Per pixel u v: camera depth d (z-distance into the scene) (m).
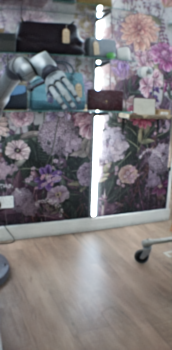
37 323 1.445
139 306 1.596
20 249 2.225
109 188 2.575
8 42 1.791
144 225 2.724
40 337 1.346
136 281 1.843
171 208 3.173
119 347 1.291
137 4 2.303
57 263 2.048
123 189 2.623
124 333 1.385
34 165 2.318
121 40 2.329
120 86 2.412
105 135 2.460
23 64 1.088
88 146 2.431
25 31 1.876
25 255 2.139
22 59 1.195
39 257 2.120
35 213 2.403
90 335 1.372
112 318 1.498
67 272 1.939
